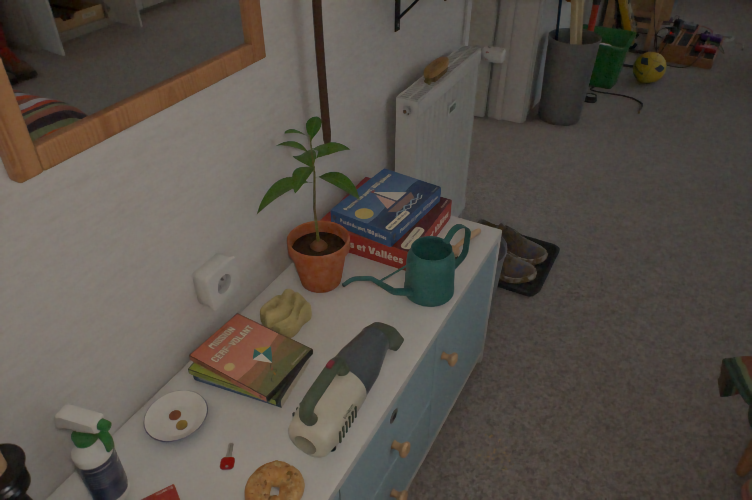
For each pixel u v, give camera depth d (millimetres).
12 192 761
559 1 2804
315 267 1272
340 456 1017
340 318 1281
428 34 1752
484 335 1742
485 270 1503
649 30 3885
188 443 1037
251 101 1127
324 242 1316
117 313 981
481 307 1592
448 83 1728
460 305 1374
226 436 1048
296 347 1148
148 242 997
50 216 819
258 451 1024
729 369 1382
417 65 1747
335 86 1377
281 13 1130
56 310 873
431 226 1450
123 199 923
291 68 1208
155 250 1016
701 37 3921
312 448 1013
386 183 1525
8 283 792
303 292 1347
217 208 1130
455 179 2055
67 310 890
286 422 1071
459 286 1363
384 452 1170
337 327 1259
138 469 997
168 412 1079
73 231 859
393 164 1801
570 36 2903
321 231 1372
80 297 905
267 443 1037
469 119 2008
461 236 1514
